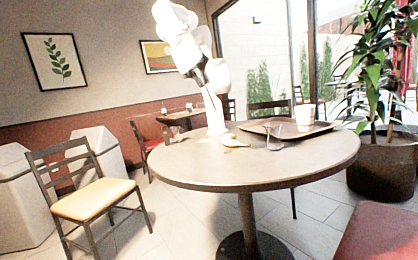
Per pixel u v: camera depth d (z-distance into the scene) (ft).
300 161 1.700
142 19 8.718
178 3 9.593
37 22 6.774
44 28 6.893
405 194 4.049
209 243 3.937
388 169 3.996
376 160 4.073
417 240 1.689
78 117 7.725
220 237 4.046
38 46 6.820
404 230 1.809
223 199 5.426
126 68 8.545
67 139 7.593
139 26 8.676
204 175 1.760
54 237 5.048
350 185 4.778
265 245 3.543
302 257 3.280
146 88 9.122
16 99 6.667
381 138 4.620
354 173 4.563
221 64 3.214
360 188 4.493
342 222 3.875
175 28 1.916
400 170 3.928
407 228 1.824
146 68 8.955
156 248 4.052
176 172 1.947
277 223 4.157
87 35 7.625
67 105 7.486
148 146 7.270
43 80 6.986
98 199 3.585
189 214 5.015
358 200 4.428
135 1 8.482
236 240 3.791
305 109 2.420
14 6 6.420
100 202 3.484
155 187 6.944
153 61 9.142
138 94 8.943
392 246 1.674
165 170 2.056
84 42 7.593
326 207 4.383
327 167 1.517
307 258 3.246
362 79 4.485
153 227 4.753
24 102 6.789
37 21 6.772
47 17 6.909
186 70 2.020
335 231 3.688
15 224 4.539
